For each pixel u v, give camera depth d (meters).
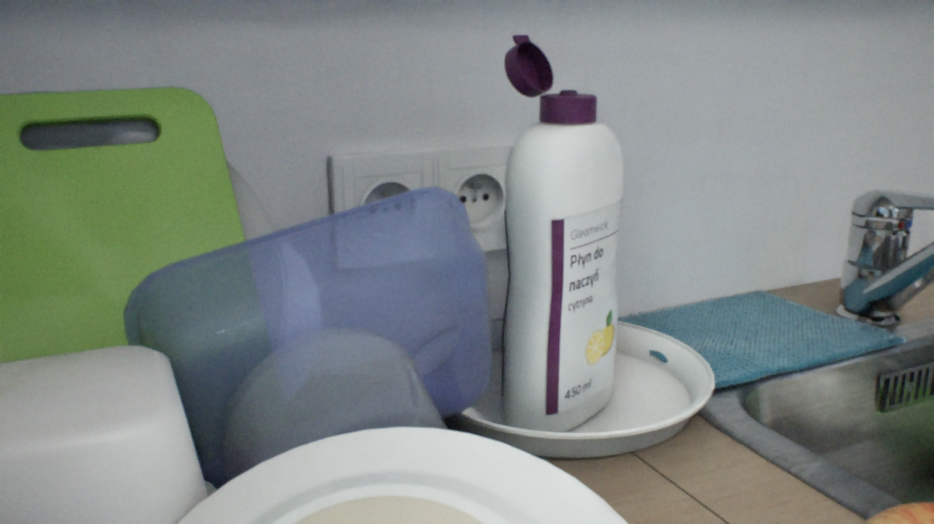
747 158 0.744
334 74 0.567
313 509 0.285
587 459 0.492
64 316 0.452
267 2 0.537
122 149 0.494
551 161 0.459
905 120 0.820
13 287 0.446
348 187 0.580
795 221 0.790
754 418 0.538
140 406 0.306
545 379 0.491
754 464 0.485
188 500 0.308
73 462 0.286
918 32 0.798
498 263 0.660
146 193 0.492
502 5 0.607
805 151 0.773
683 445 0.507
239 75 0.541
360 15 0.565
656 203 0.713
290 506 0.291
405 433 0.327
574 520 0.292
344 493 0.290
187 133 0.514
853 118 0.789
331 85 0.568
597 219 0.489
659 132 0.696
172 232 0.492
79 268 0.463
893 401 0.672
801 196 0.785
